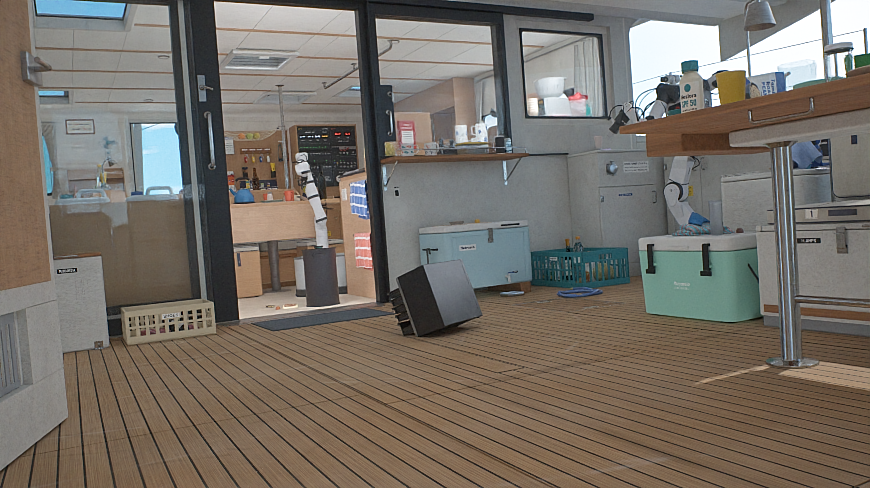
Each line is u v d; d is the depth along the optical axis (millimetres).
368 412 1959
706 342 2579
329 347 3081
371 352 2886
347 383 2343
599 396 1948
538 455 1508
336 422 1881
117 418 2084
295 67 6593
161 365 2927
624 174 5189
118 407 2224
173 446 1762
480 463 1486
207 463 1611
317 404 2090
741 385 1946
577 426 1691
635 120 4977
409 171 4779
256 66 6394
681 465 1385
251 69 6389
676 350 2479
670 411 1754
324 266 4731
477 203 5022
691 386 1978
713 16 5935
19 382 1818
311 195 5621
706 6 5614
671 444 1512
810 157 3213
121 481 1526
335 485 1418
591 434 1623
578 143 5435
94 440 1863
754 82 2056
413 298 3180
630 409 1799
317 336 3423
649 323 3091
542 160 5280
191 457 1664
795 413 1656
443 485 1377
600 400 1906
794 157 3179
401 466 1503
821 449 1408
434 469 1470
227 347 3281
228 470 1553
